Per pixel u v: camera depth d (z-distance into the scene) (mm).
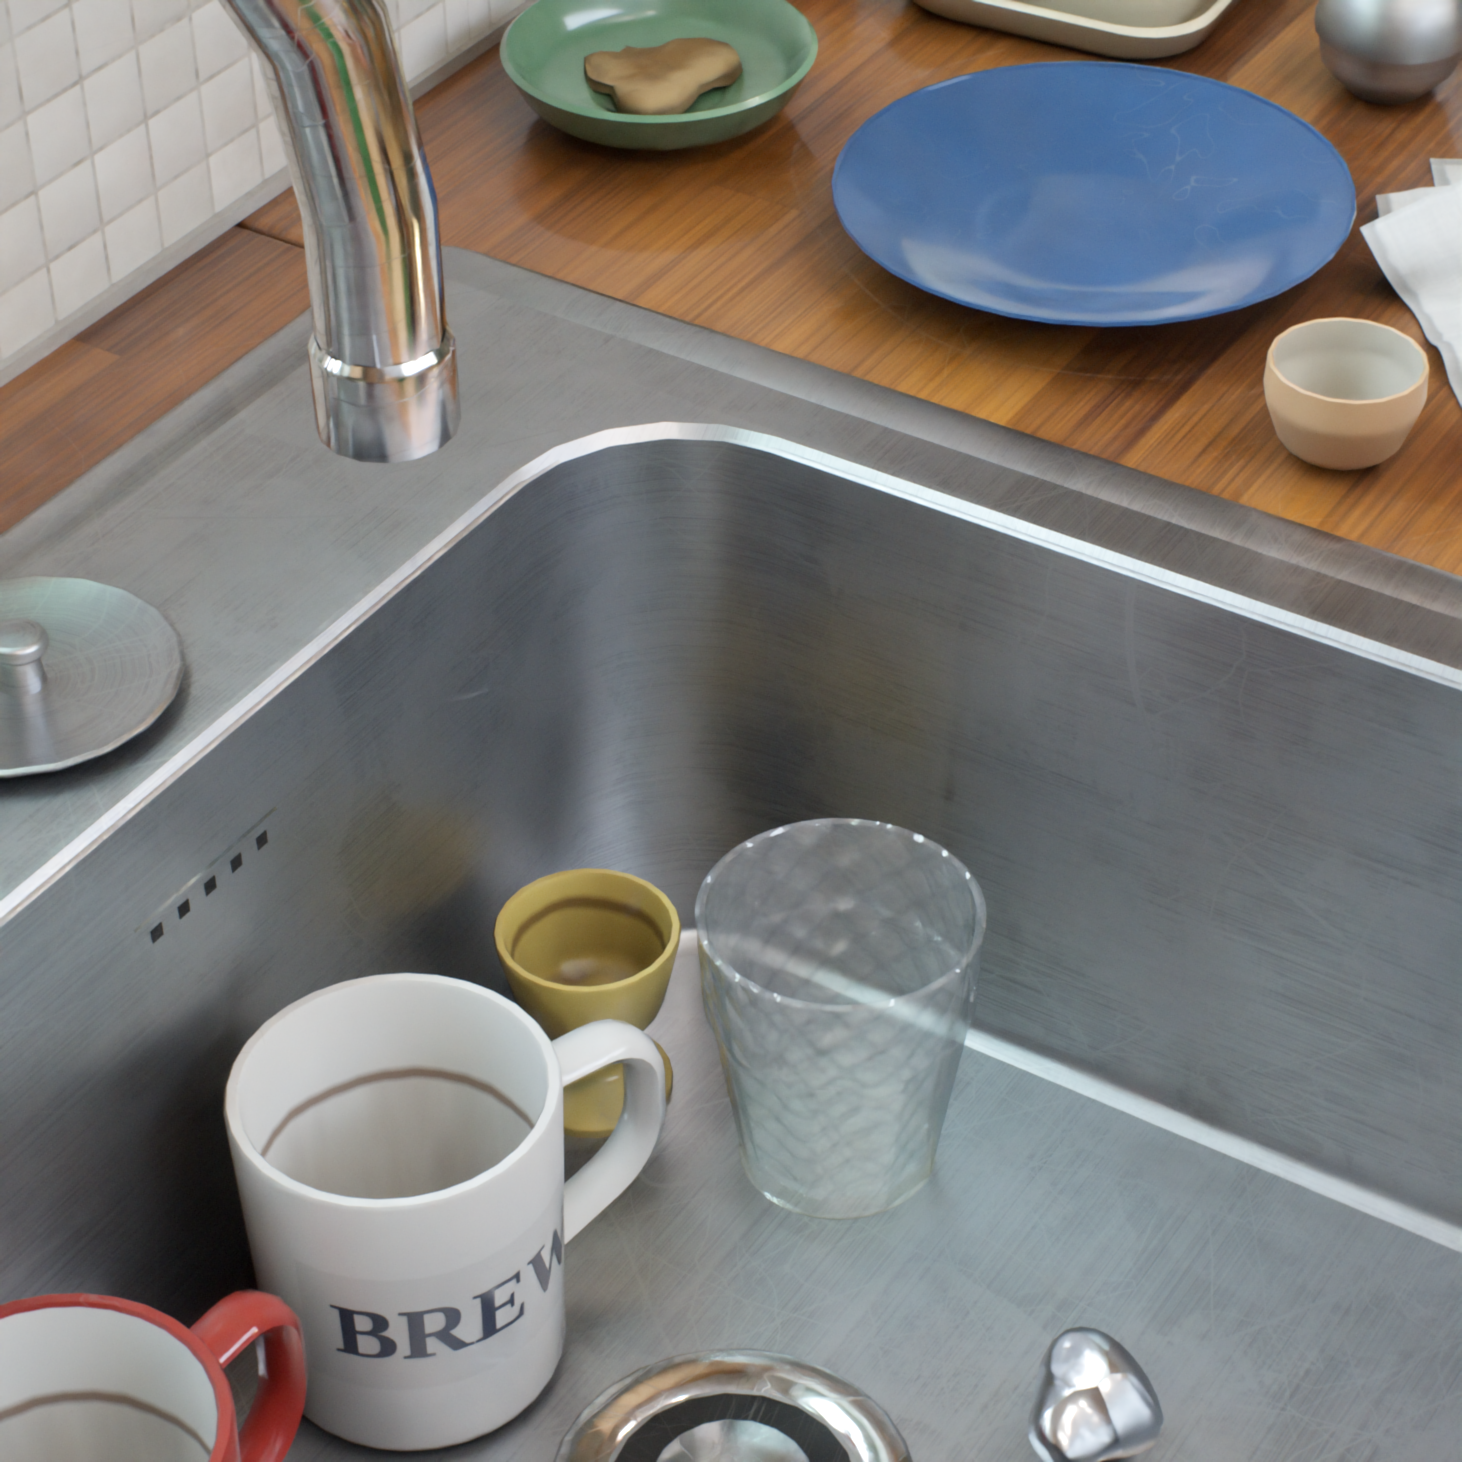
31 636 828
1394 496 900
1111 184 1014
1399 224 964
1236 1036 936
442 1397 858
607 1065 874
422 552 884
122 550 885
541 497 918
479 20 1094
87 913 804
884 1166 949
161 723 829
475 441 921
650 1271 920
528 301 975
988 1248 925
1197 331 963
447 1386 856
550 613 939
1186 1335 901
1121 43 1075
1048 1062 977
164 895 828
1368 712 857
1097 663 897
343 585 872
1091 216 1000
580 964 968
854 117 1061
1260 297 937
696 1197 941
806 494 922
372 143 567
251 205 1019
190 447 921
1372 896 885
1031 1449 872
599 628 954
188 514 897
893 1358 896
